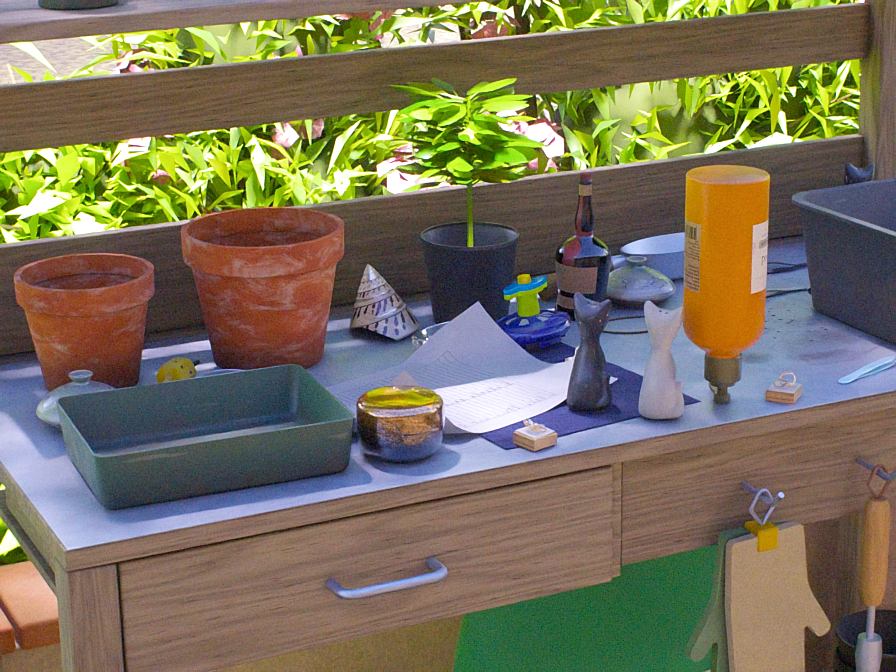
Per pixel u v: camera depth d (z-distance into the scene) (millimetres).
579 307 1968
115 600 1729
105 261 2121
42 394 2066
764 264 1956
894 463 2101
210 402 1949
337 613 1836
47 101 2132
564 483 1907
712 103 3243
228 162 2932
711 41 2471
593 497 1926
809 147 2578
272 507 1774
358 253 2340
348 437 1834
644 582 2306
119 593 1741
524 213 2422
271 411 1974
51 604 2385
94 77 2152
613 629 2272
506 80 2239
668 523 1994
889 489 2108
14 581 2448
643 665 2277
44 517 1760
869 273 2178
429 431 1855
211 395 1948
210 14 2023
